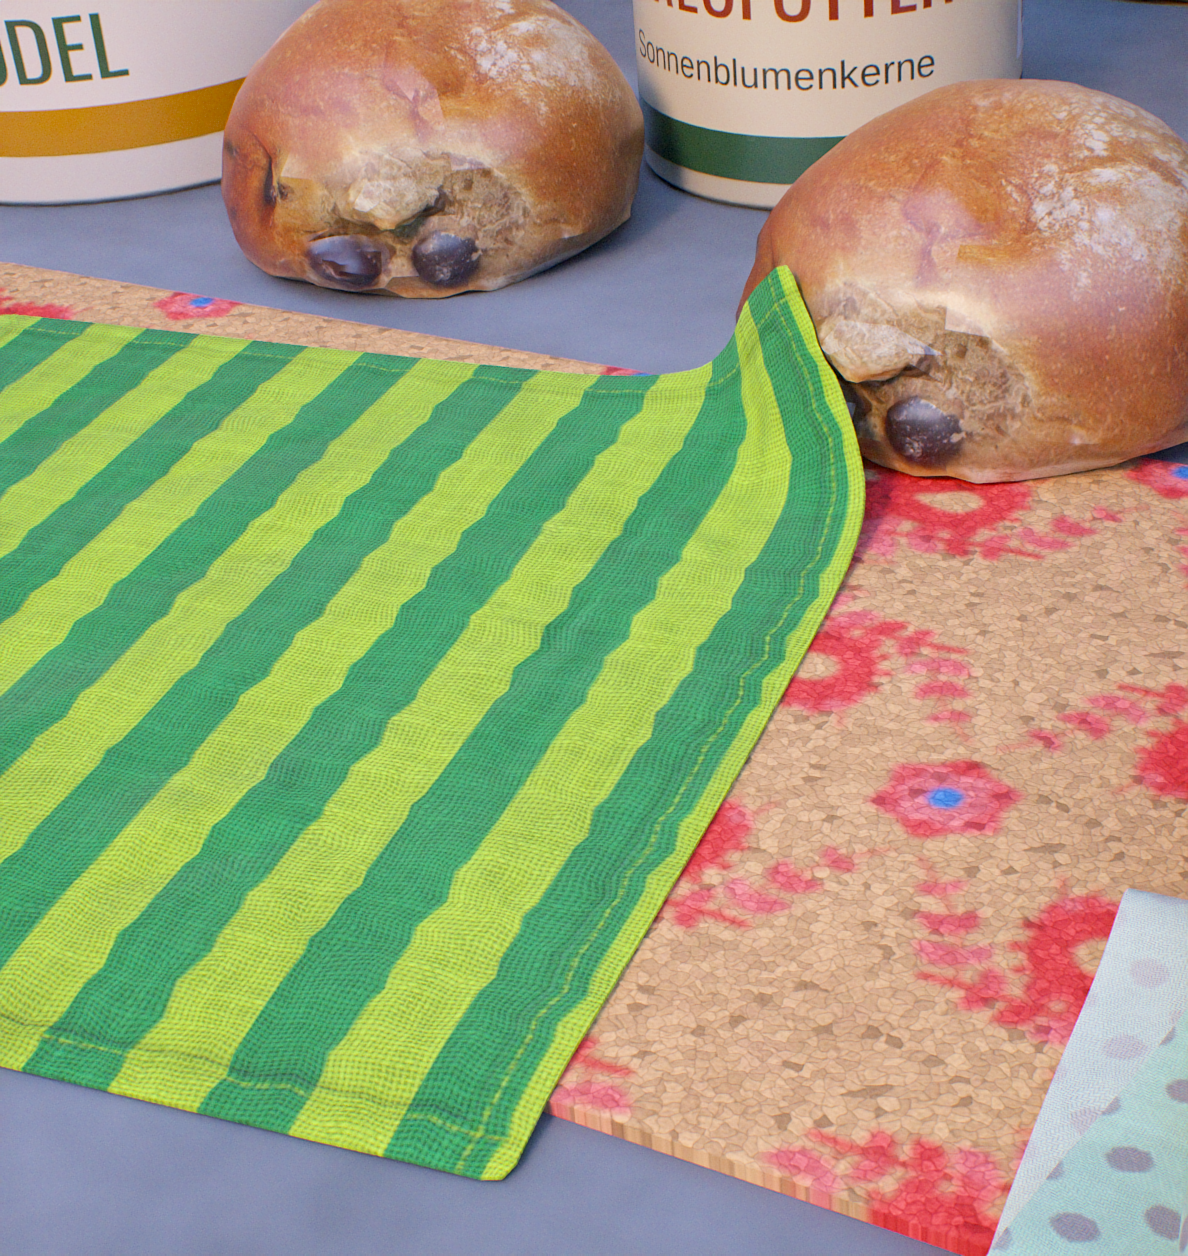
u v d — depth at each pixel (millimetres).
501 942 342
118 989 341
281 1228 302
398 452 480
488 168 537
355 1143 313
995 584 420
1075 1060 311
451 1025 327
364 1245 299
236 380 515
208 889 359
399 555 443
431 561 440
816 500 442
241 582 439
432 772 381
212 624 426
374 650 414
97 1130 321
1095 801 363
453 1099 316
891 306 438
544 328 536
